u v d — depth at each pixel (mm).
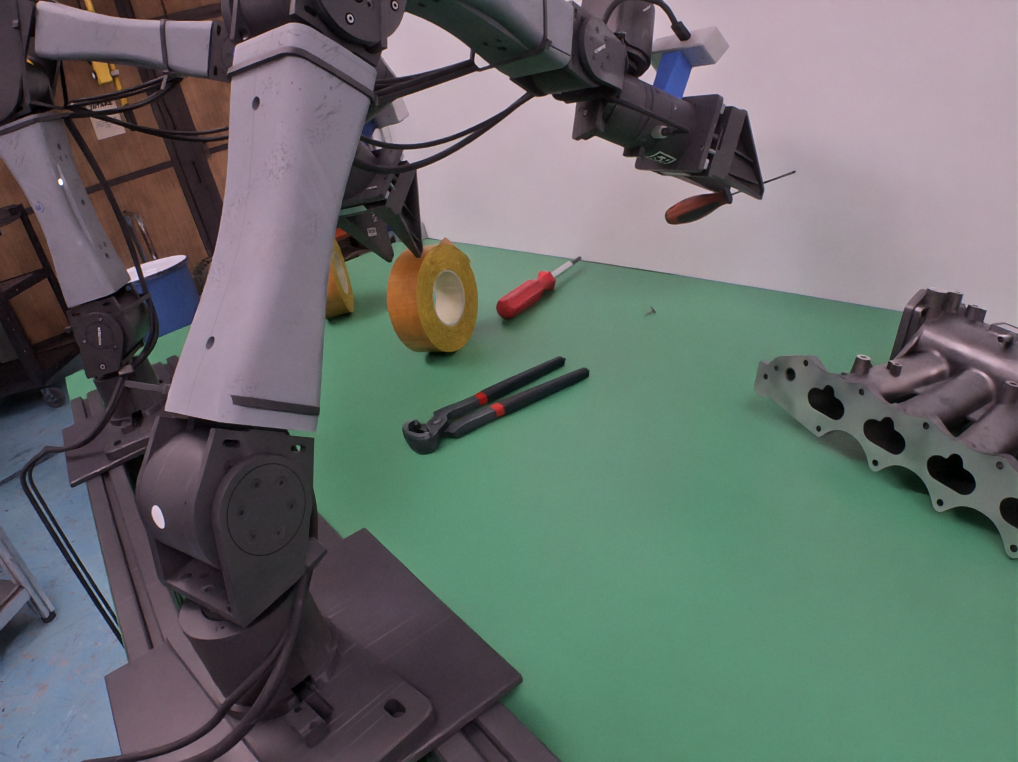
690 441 576
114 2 4692
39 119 624
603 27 538
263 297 314
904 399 495
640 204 936
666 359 721
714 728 339
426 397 769
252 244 326
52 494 2628
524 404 691
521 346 838
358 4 335
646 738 343
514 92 1044
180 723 355
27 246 4741
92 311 699
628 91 597
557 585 460
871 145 646
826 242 734
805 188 726
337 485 641
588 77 538
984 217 588
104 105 4830
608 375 718
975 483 420
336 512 600
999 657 329
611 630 414
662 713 354
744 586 420
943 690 323
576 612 434
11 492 2737
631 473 555
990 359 462
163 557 342
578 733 355
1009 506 388
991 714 304
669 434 593
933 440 422
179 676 388
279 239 319
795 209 747
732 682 361
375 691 338
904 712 318
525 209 1154
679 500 511
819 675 351
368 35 342
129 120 2795
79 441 710
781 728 329
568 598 447
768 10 668
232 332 315
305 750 313
